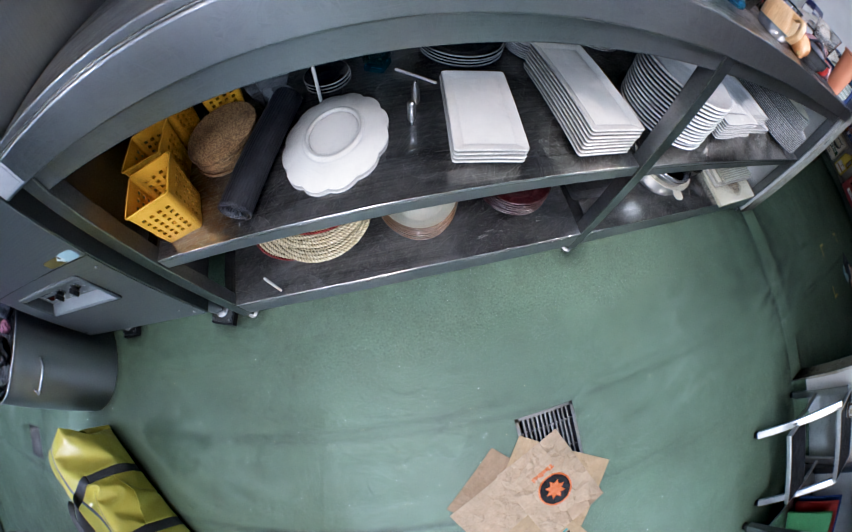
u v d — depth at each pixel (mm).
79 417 792
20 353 410
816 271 1030
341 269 888
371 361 949
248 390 906
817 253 1078
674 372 906
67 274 396
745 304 983
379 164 587
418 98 623
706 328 957
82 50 173
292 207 556
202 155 544
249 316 986
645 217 952
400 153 596
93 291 536
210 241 533
